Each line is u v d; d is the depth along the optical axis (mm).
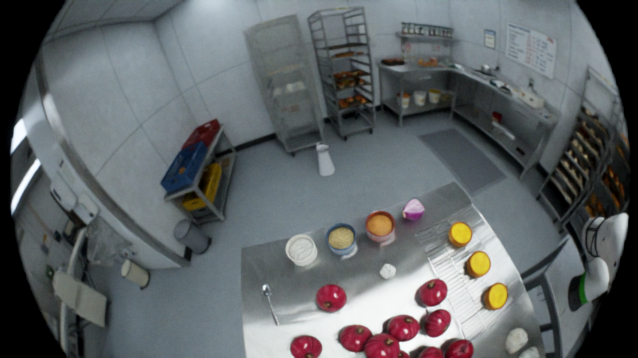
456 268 393
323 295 395
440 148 2041
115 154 871
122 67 833
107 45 511
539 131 1159
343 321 388
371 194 1792
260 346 353
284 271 527
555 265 196
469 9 1337
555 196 955
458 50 2128
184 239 1406
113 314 853
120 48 714
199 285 1346
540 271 626
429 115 2680
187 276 1423
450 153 1941
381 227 534
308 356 289
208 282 1369
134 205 1030
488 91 1920
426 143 2164
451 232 454
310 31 1917
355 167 2115
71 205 464
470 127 2262
